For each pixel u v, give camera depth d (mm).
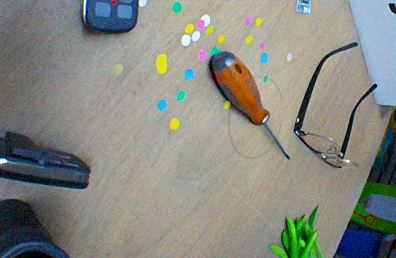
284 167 336
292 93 340
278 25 311
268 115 273
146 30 188
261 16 287
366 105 538
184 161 220
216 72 228
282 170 333
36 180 102
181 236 216
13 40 114
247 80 239
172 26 205
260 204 302
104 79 164
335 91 430
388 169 2665
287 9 322
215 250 248
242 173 278
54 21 134
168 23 202
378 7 432
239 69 235
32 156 101
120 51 172
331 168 438
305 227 359
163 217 202
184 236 219
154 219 195
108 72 166
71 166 120
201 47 230
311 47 368
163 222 202
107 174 165
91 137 157
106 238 161
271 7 299
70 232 139
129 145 180
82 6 148
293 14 332
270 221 318
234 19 258
